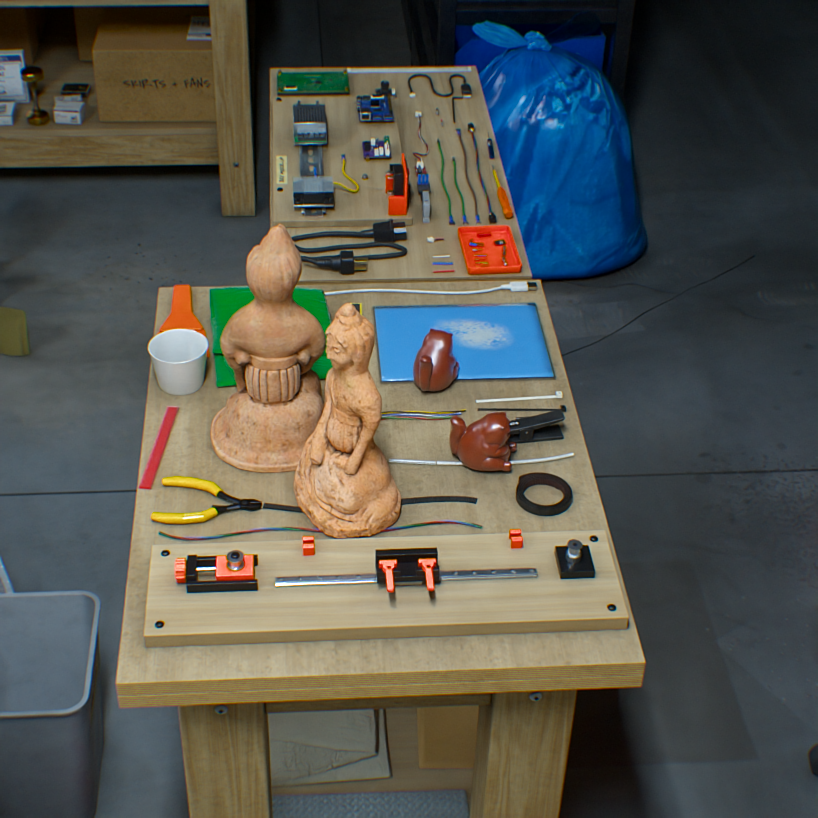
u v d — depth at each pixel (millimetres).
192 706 1492
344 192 2134
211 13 3472
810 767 2423
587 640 1448
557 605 1461
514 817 1647
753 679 2575
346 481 1542
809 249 3750
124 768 2391
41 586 2721
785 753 2445
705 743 2457
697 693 2545
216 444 1665
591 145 3363
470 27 3870
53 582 2730
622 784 2387
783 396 3243
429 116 2363
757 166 4104
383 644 1438
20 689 2381
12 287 3528
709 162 4117
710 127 4292
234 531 1564
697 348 3385
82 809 2263
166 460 1656
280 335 1570
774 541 2863
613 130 3387
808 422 3170
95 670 2253
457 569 1499
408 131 2319
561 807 2348
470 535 1541
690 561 2812
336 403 1518
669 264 3677
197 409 1733
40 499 2915
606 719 2495
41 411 3143
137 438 3076
